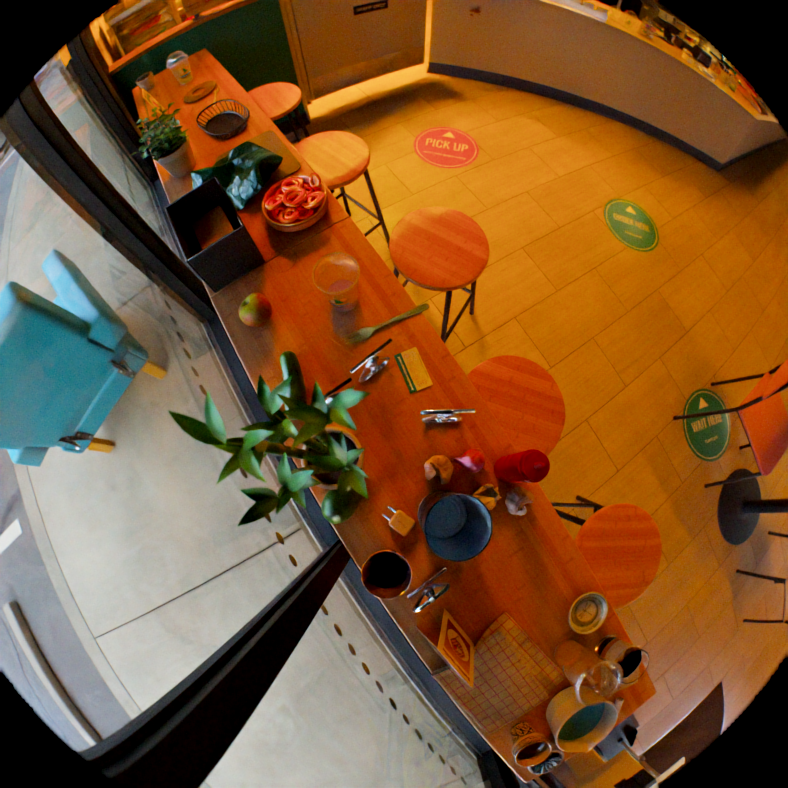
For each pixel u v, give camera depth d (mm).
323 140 1280
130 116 1250
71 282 1191
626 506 963
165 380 1763
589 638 646
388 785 1269
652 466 1603
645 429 1645
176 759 156
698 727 1157
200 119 963
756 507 1358
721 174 2065
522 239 1886
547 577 683
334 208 882
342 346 800
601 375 1711
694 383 1687
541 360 1735
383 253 1880
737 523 1478
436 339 798
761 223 1961
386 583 635
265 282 840
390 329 805
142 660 1435
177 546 1580
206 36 1200
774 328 1751
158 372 1705
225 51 1354
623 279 1827
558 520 708
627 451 1625
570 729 537
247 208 894
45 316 881
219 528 1599
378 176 2002
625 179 1998
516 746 522
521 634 656
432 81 2227
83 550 1568
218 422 346
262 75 1629
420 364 786
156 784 113
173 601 1518
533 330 1769
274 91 1382
